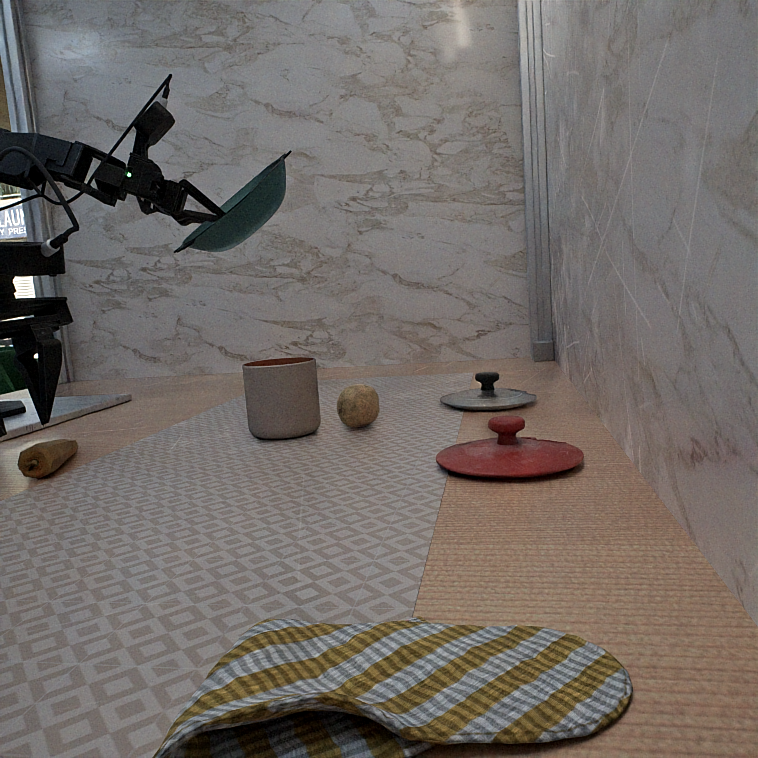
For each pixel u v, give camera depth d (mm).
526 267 1263
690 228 338
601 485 468
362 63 1262
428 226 1285
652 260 423
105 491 545
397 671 243
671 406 392
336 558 371
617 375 568
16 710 249
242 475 563
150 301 1418
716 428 312
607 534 379
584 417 698
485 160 1247
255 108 1313
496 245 1267
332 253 1328
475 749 211
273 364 751
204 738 217
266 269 1359
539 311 1241
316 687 234
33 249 533
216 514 464
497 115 1231
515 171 1240
